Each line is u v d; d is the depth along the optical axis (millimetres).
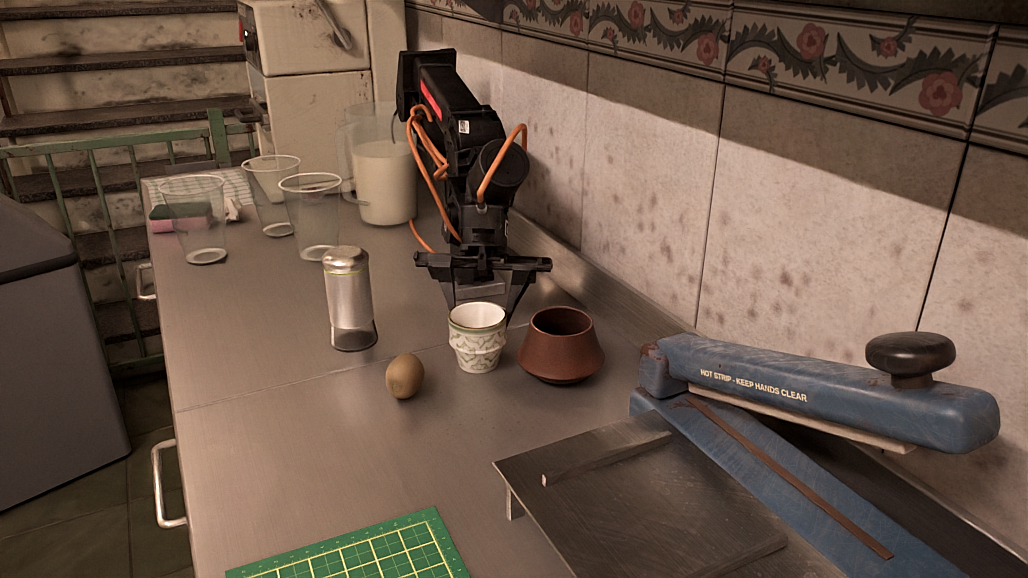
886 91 552
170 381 843
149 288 2562
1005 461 529
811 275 658
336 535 627
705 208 769
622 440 651
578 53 928
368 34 1364
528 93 1069
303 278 1096
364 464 712
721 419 680
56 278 1753
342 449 732
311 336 938
